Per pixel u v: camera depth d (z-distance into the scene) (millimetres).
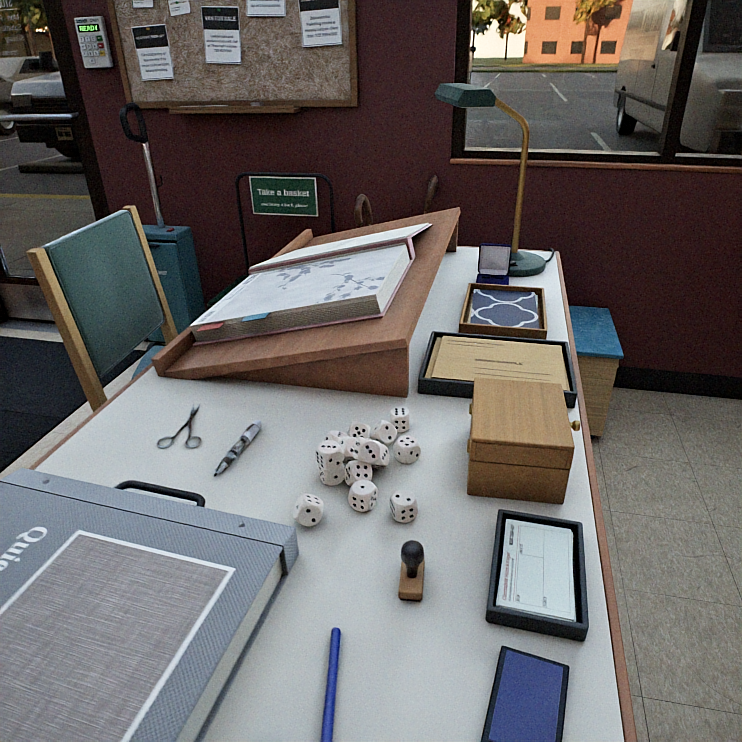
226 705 506
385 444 819
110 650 500
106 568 582
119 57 2187
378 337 908
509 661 526
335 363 953
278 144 2236
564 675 515
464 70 1990
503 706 489
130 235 1547
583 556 622
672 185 1987
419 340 1143
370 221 1985
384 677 527
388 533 688
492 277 1428
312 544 674
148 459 821
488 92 1176
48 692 465
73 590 557
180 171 2386
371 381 954
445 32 1918
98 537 620
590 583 616
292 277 1219
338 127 2153
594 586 613
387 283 1049
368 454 742
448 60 1958
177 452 834
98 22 2134
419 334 1167
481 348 1050
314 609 594
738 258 2052
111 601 546
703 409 2248
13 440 2132
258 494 752
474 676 526
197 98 2206
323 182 2270
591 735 477
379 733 483
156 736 435
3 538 620
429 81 2004
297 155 2241
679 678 1283
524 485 720
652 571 1555
